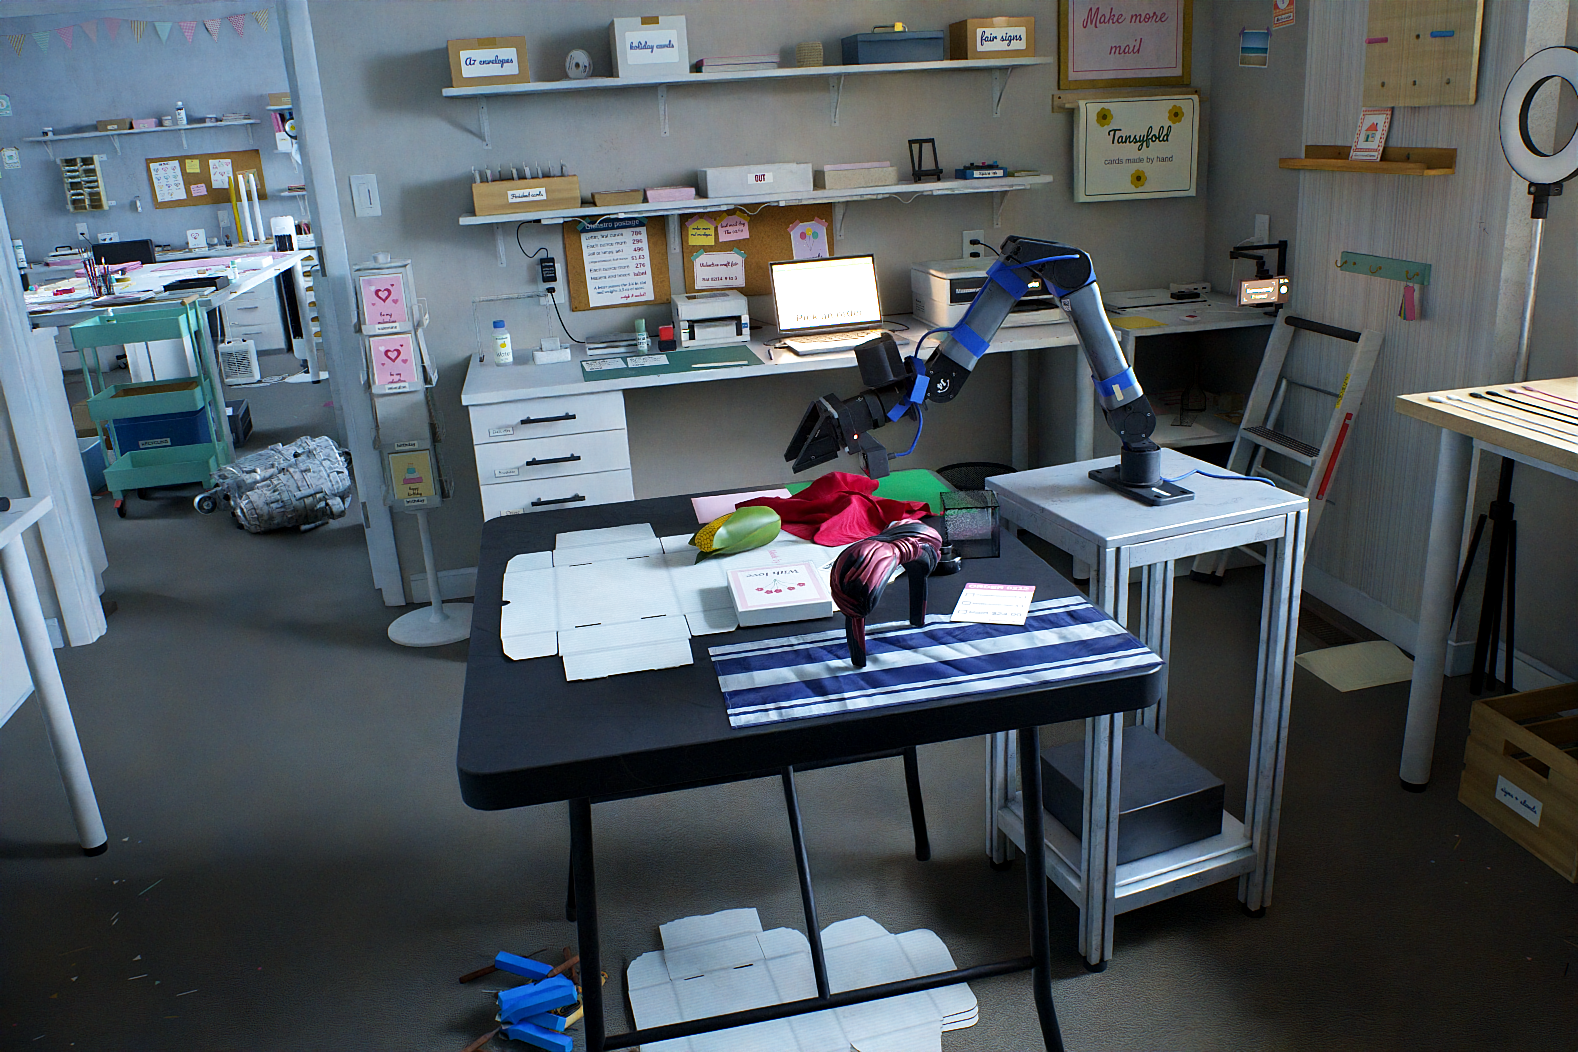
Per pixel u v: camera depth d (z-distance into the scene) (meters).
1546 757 2.089
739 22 3.376
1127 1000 1.869
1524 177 2.337
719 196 3.311
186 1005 1.972
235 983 2.022
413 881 2.287
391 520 3.602
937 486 2.016
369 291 3.112
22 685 3.171
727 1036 1.836
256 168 8.605
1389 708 2.702
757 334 3.516
